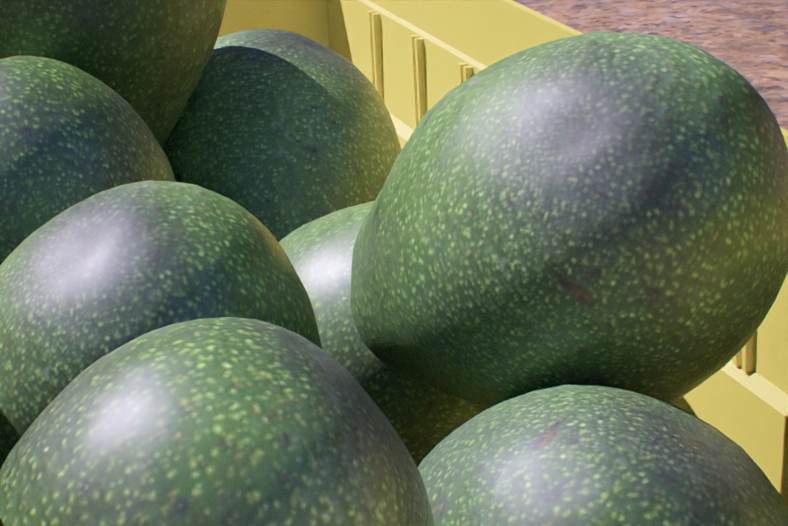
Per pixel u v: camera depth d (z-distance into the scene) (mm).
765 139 336
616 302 328
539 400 324
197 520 261
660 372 341
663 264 325
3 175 417
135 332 346
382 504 272
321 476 267
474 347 345
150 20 459
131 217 357
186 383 271
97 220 360
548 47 348
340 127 497
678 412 323
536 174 330
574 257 326
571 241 326
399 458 281
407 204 350
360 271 380
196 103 500
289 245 436
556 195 327
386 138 508
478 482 313
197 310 348
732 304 335
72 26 454
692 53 341
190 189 368
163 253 351
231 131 492
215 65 506
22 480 276
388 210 359
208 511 261
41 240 363
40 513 270
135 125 440
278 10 665
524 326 335
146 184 369
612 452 306
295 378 275
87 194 422
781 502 317
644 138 326
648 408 319
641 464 304
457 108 349
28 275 358
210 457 264
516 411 323
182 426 267
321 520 265
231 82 500
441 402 414
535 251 329
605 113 329
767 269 338
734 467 313
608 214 324
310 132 493
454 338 347
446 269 341
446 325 346
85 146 424
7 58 440
